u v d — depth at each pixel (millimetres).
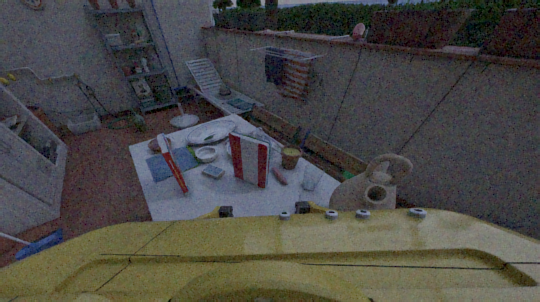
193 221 90
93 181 1868
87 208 1611
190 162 801
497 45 810
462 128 1006
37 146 2045
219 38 2602
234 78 2769
